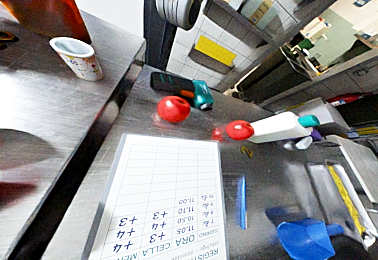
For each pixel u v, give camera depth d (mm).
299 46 2216
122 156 185
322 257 234
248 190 273
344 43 1931
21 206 116
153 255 154
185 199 200
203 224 196
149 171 193
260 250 226
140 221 162
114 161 178
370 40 1610
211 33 963
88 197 152
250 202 262
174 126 256
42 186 127
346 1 2077
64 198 166
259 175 310
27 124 142
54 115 157
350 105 4148
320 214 357
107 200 156
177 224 180
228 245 204
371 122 3640
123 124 210
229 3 713
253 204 263
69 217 139
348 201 387
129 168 182
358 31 1820
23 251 119
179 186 204
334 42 2060
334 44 2051
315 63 2209
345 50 1894
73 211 142
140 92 254
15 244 107
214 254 185
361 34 1779
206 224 198
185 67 1325
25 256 127
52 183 132
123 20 916
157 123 241
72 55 148
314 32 2202
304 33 2418
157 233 165
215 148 276
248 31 934
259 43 1019
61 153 145
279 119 248
